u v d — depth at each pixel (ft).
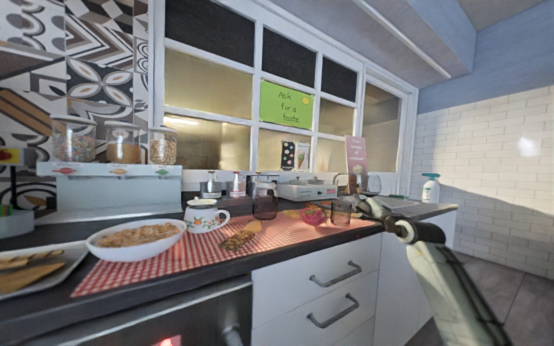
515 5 4.894
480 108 5.741
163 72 2.823
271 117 3.972
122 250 0.906
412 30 4.231
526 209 4.972
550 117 4.667
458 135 6.181
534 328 3.133
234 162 19.058
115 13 2.434
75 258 1.068
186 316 0.871
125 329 0.748
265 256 1.183
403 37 4.381
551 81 4.660
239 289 1.008
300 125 4.409
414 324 2.656
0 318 0.646
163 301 0.884
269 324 1.260
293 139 14.814
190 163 11.388
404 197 3.749
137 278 0.891
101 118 2.442
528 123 4.957
